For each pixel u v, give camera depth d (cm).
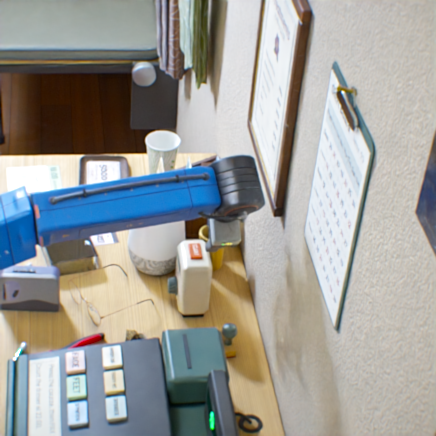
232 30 223.0
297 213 166.4
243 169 161.1
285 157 169.6
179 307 199.1
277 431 179.2
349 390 138.7
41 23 322.2
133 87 320.0
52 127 392.7
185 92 306.5
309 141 157.3
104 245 216.4
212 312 202.3
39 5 331.8
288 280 174.2
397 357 118.5
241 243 218.4
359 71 130.6
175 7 276.8
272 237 186.4
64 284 205.7
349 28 134.5
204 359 169.0
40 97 409.4
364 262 130.4
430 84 105.9
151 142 233.3
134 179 157.5
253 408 183.1
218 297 206.0
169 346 171.0
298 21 155.7
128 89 419.4
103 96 413.6
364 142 127.6
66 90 415.2
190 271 192.5
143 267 207.1
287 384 177.0
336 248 141.7
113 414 161.8
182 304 198.0
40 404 165.1
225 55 232.9
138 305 202.3
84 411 162.6
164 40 285.7
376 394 126.8
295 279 169.0
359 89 130.8
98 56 315.7
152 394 165.5
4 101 405.1
